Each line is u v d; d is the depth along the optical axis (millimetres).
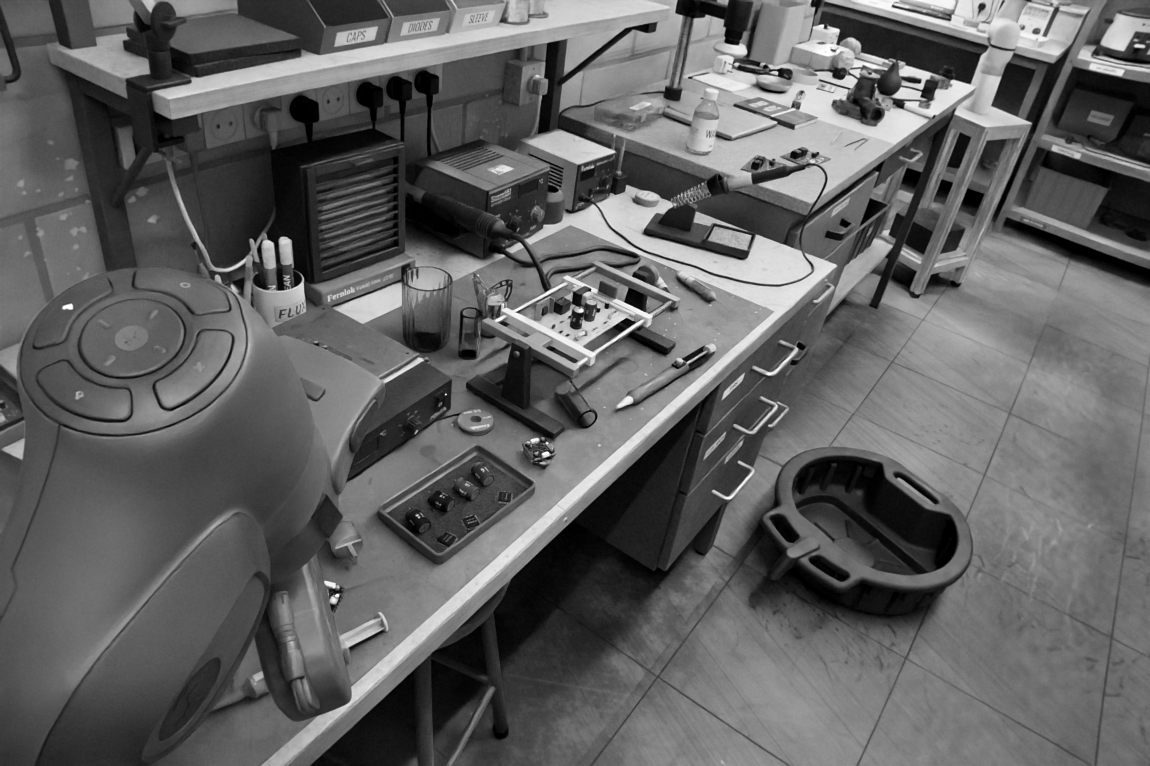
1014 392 2662
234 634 289
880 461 2008
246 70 847
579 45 1709
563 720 1506
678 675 1616
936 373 2698
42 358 239
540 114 1662
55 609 234
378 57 945
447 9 1045
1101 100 3613
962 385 2656
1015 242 3782
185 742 604
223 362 252
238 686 649
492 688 1347
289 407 291
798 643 1717
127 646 243
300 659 386
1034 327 3075
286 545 355
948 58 4167
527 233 1377
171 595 256
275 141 1097
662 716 1538
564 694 1550
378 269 1170
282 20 932
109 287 258
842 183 1598
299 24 918
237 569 275
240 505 286
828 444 2302
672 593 1786
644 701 1559
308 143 1078
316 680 403
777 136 1780
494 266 1289
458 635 985
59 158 936
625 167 1685
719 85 2098
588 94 1821
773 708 1580
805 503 2066
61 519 235
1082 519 2165
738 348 1177
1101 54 3484
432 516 822
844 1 3728
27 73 868
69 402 233
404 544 793
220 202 1157
